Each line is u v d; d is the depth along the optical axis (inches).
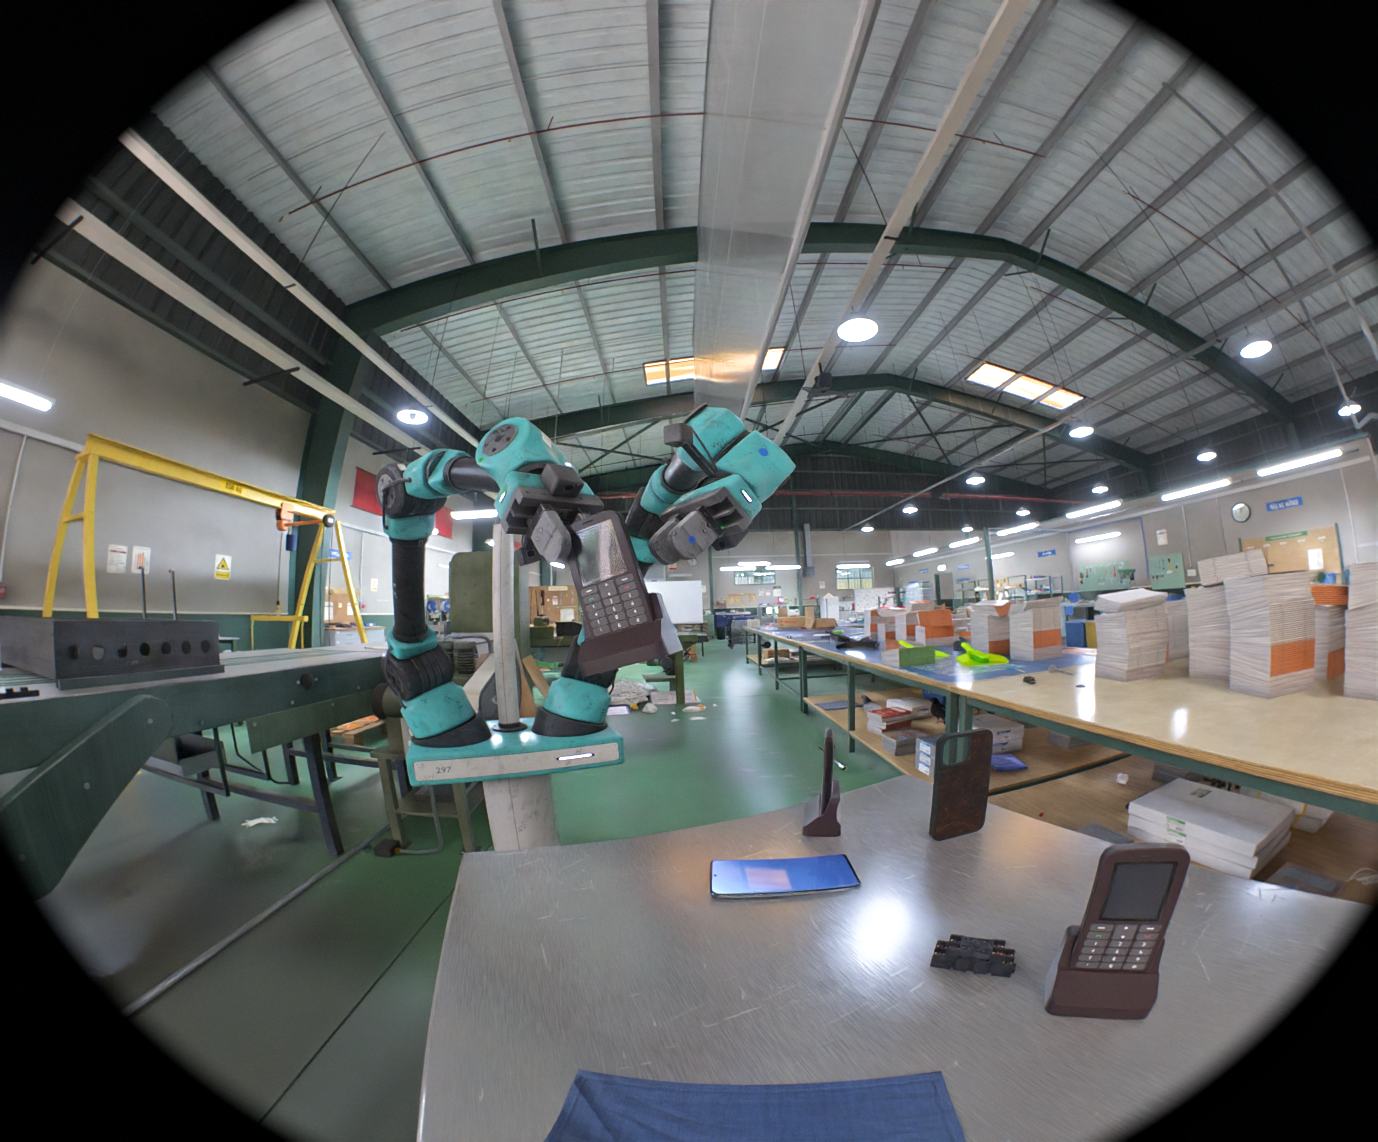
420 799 63.99
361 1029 20.15
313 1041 16.50
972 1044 6.25
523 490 16.00
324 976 25.44
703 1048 7.54
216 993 16.45
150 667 30.51
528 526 17.05
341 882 43.97
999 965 8.76
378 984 26.97
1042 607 80.13
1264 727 21.98
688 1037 7.98
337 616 224.58
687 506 18.62
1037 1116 3.27
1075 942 7.50
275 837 50.68
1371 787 8.33
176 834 40.28
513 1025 7.86
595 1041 7.64
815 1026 8.13
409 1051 19.36
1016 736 80.89
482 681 68.89
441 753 31.50
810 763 105.79
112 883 22.20
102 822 32.74
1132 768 58.49
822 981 10.11
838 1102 5.23
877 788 26.28
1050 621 79.48
